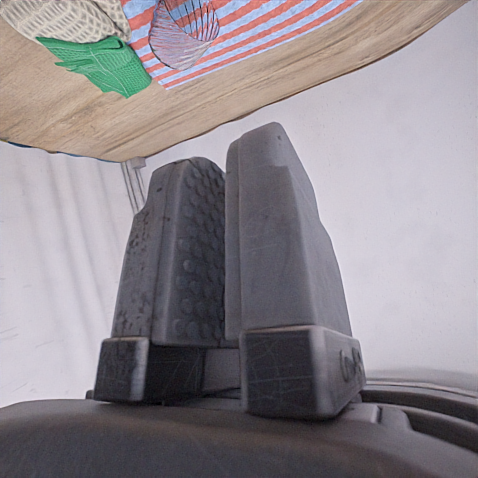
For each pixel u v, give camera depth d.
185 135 0.903
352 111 0.733
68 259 0.757
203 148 0.937
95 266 0.838
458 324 0.687
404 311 0.732
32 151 0.736
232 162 0.054
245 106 0.795
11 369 0.601
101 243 0.870
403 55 0.679
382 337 0.758
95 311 0.798
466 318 0.679
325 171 0.776
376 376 0.774
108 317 0.835
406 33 0.632
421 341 0.724
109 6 0.383
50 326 0.675
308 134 0.786
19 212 0.673
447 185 0.662
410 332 0.731
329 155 0.767
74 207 0.812
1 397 0.588
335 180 0.767
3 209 0.646
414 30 0.634
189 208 0.059
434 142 0.664
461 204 0.652
